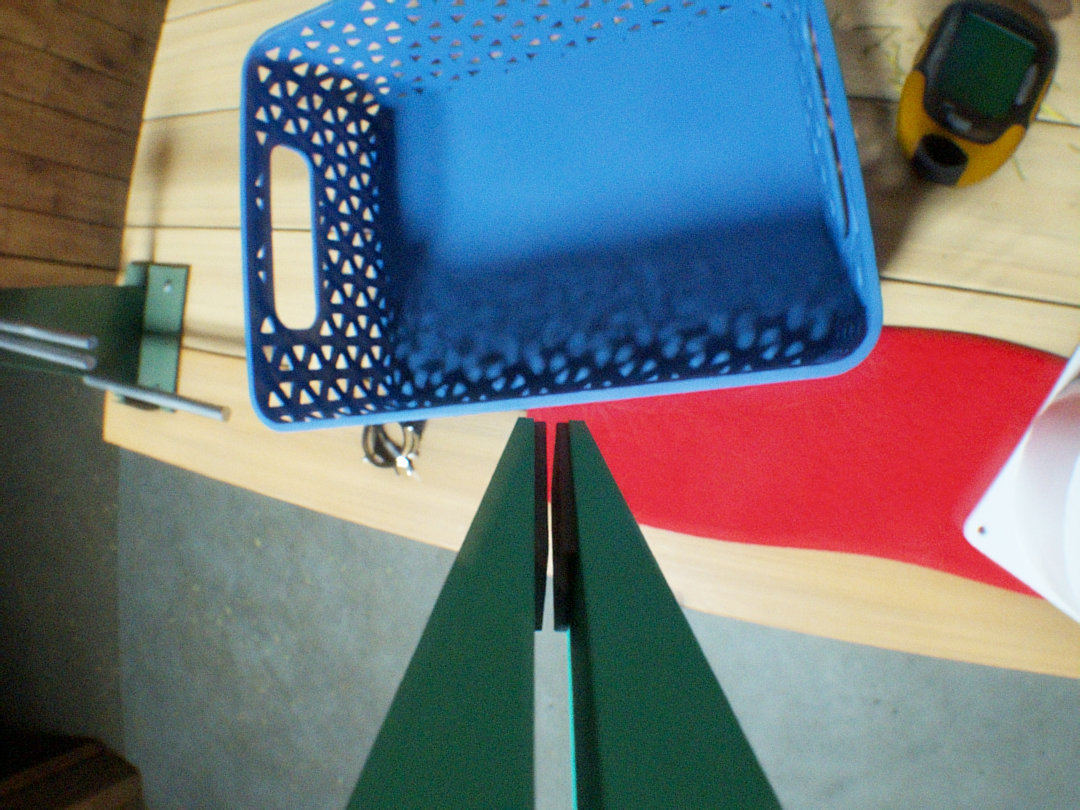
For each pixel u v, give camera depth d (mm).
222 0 478
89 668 1909
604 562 79
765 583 335
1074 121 276
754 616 336
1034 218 285
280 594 1572
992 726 1012
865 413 317
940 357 303
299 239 441
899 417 311
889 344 312
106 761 1819
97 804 1661
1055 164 280
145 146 507
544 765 1324
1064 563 220
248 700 1627
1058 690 971
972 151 277
